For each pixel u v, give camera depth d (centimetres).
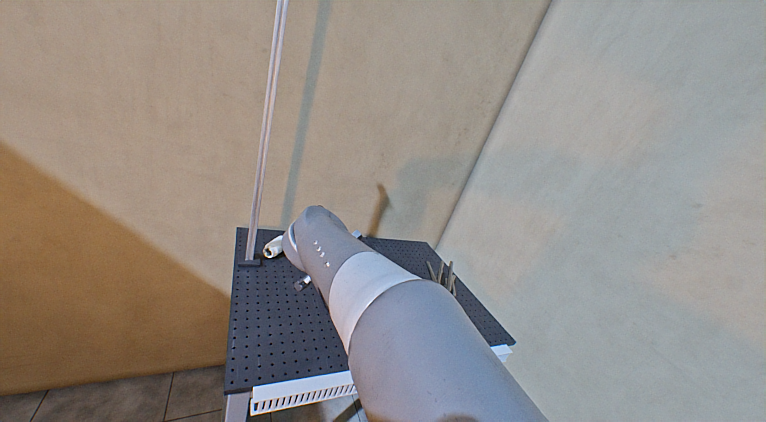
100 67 69.1
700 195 68.9
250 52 79.0
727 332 63.7
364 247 27.1
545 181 103.2
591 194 89.8
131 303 102.9
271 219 107.4
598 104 89.9
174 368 126.1
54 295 91.4
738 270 63.0
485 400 11.8
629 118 82.5
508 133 118.7
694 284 68.7
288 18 78.4
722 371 63.9
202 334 122.5
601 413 83.2
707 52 69.7
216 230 101.3
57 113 70.3
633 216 80.0
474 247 130.4
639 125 80.4
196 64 75.8
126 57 70.0
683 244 70.9
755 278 60.9
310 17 80.2
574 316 91.4
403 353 14.0
